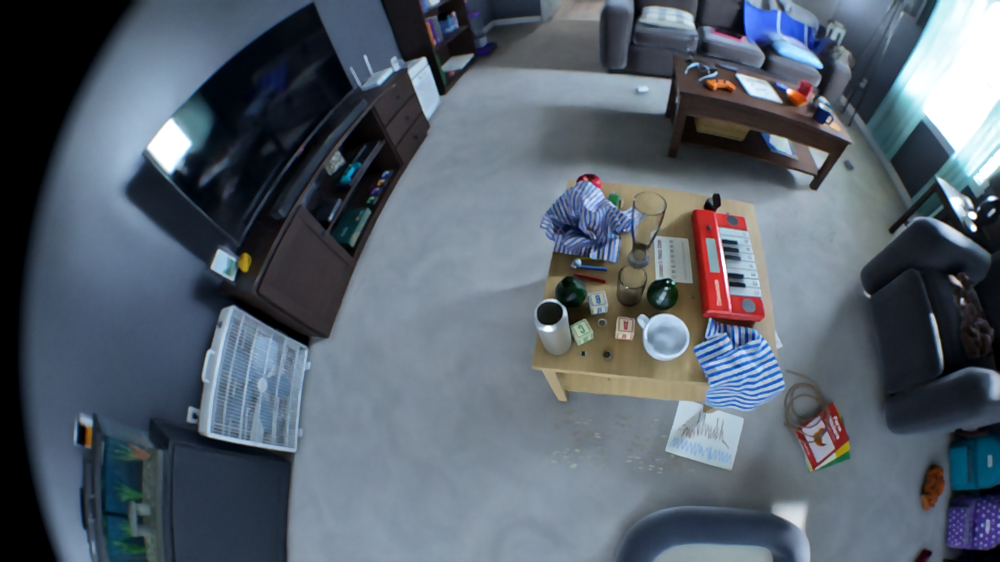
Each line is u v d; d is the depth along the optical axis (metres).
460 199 1.576
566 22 2.691
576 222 0.847
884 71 1.542
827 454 1.146
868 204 1.712
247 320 0.849
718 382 0.728
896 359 1.090
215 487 0.580
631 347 0.777
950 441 1.151
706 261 0.812
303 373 1.209
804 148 1.687
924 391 0.901
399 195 1.605
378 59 1.382
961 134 1.011
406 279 1.405
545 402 1.229
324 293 1.188
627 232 0.893
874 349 1.333
